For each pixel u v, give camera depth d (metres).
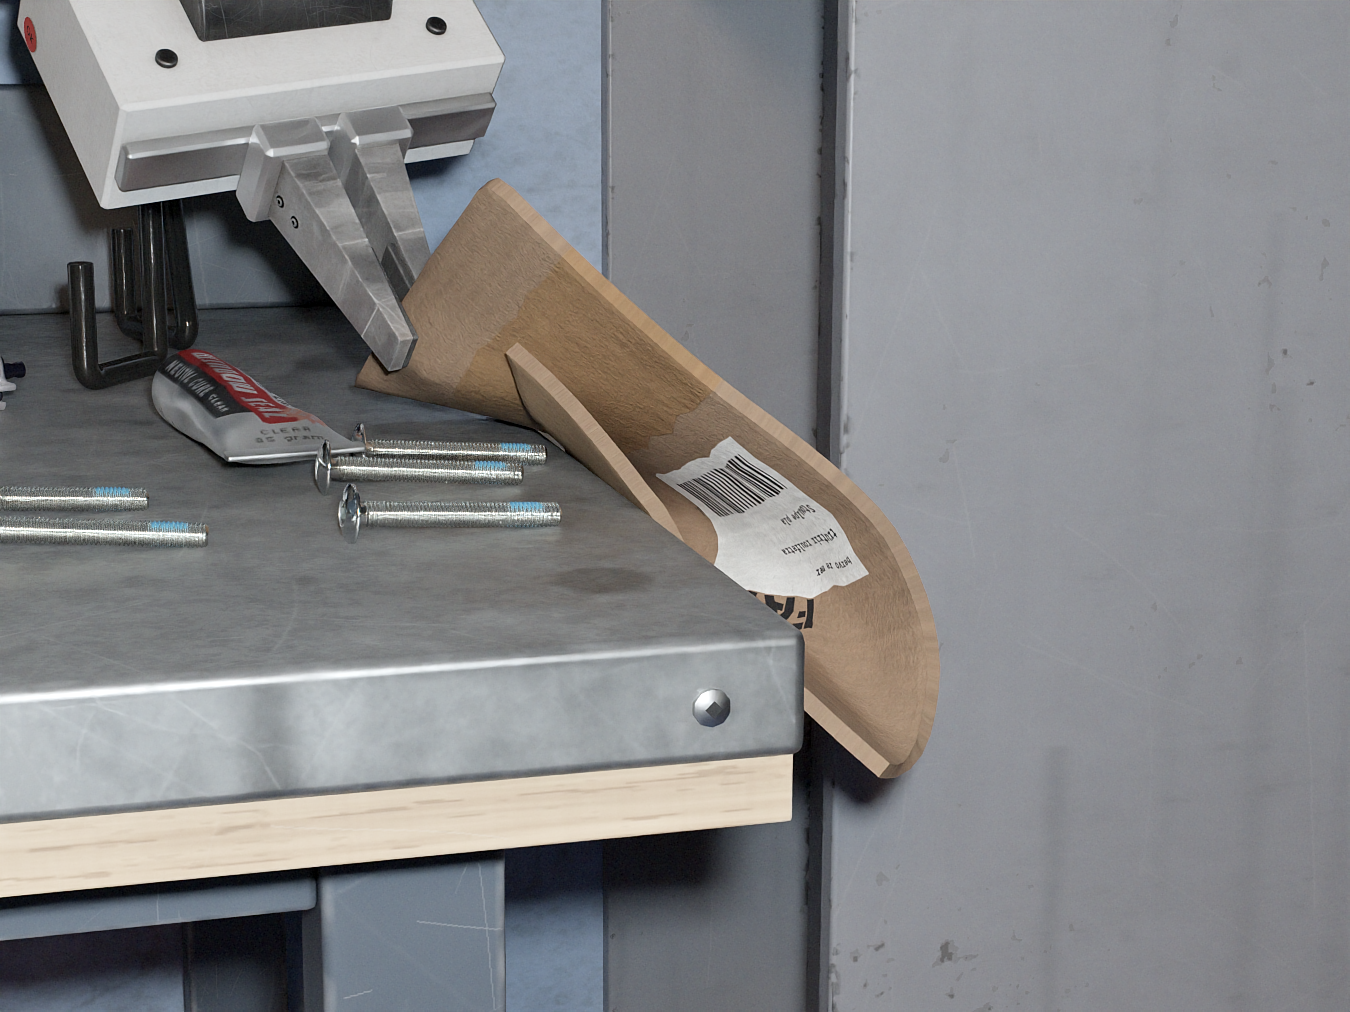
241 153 0.634
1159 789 0.772
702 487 0.615
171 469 0.603
